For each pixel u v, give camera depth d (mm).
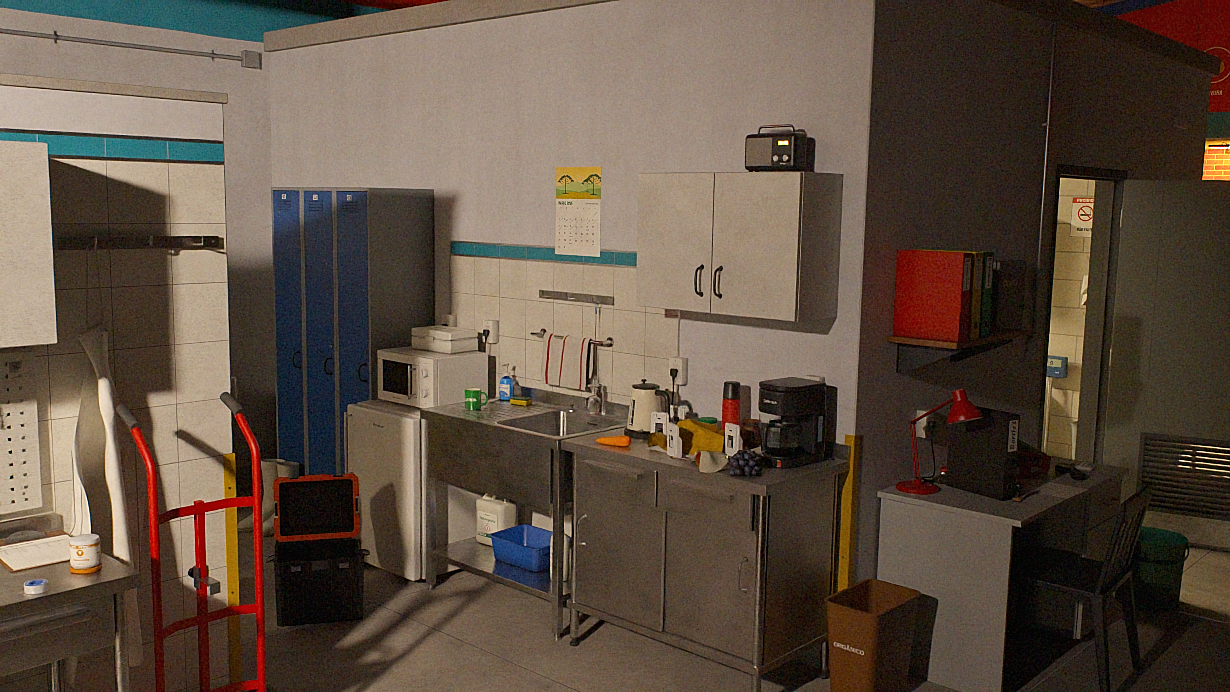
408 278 5920
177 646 3784
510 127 5540
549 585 4911
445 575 5610
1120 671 4584
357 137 6429
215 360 3780
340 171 6574
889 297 4445
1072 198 7900
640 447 4527
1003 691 4374
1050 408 8135
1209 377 6163
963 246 4891
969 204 4892
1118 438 6421
